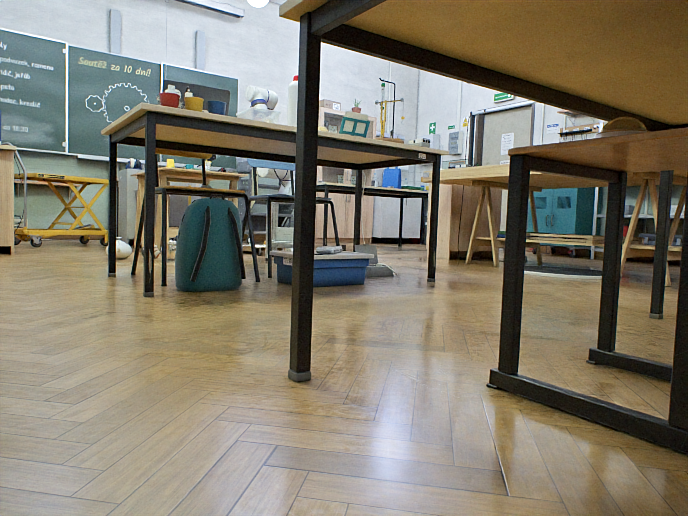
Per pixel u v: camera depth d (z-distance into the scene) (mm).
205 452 671
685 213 711
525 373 1092
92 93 5706
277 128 2157
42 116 5393
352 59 7804
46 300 1773
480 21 952
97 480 591
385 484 606
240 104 6821
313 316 1656
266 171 3723
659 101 1482
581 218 5791
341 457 671
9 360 1050
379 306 1903
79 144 5669
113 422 757
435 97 8291
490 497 585
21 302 1717
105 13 5813
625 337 1503
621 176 1135
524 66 1207
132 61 5921
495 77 1249
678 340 719
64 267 2850
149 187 1904
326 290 2291
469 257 4243
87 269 2791
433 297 2192
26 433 709
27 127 5320
